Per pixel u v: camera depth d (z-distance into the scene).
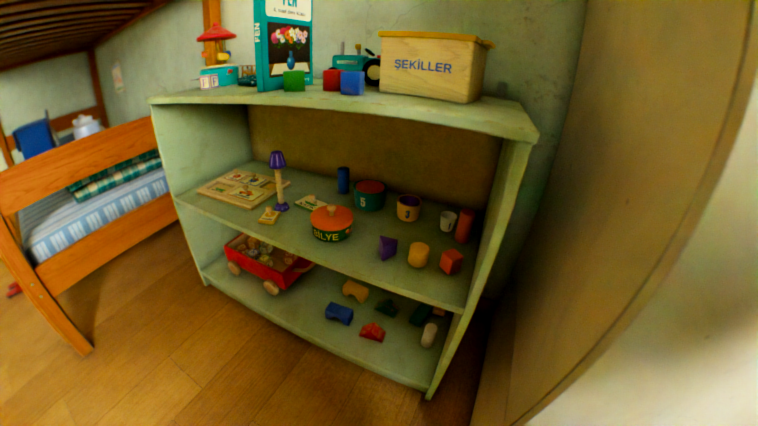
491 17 0.540
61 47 1.099
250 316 0.916
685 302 0.151
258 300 0.874
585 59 0.441
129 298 0.898
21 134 0.625
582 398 0.249
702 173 0.126
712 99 0.112
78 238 0.635
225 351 0.780
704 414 0.165
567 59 0.505
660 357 0.180
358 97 0.413
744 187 0.097
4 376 0.433
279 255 1.019
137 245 1.195
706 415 0.164
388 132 0.793
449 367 0.777
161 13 0.976
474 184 0.750
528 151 0.311
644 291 0.179
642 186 0.216
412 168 0.813
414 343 0.762
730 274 0.120
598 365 0.220
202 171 0.885
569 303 0.338
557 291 0.401
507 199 0.352
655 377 0.190
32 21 0.523
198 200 0.783
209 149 0.888
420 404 0.675
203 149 0.864
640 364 0.194
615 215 0.267
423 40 0.409
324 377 0.742
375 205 0.753
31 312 0.697
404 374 0.675
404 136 0.778
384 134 0.802
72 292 0.853
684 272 0.144
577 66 0.497
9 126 1.055
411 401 0.683
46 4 0.463
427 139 0.752
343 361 0.793
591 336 0.246
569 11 0.450
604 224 0.293
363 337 0.777
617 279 0.230
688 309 0.150
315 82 0.679
